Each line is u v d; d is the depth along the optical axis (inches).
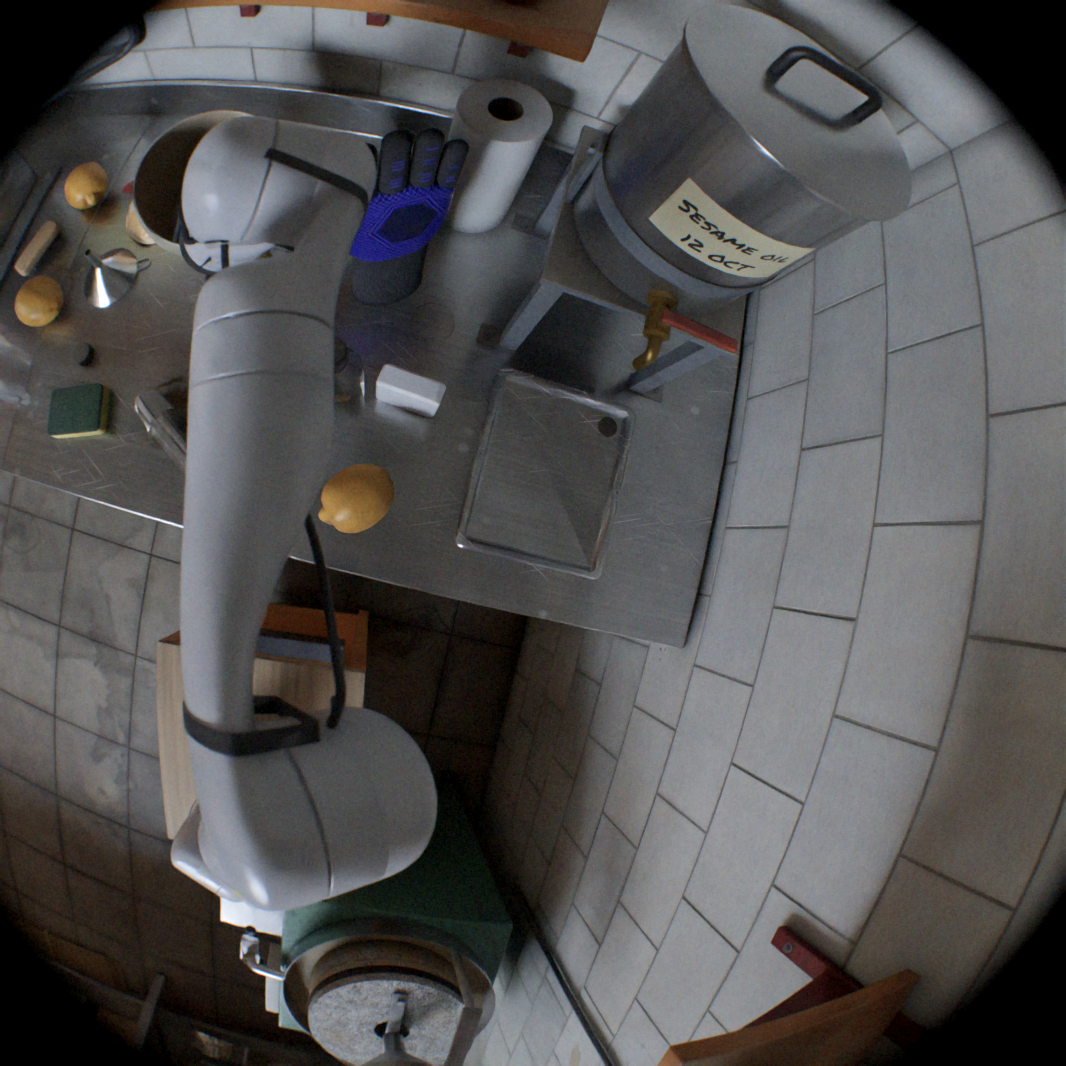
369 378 28.62
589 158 18.63
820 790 19.91
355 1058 27.73
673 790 30.17
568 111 24.52
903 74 13.82
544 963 37.04
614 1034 25.19
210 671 7.93
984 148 14.35
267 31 18.77
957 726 14.53
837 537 23.29
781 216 13.54
